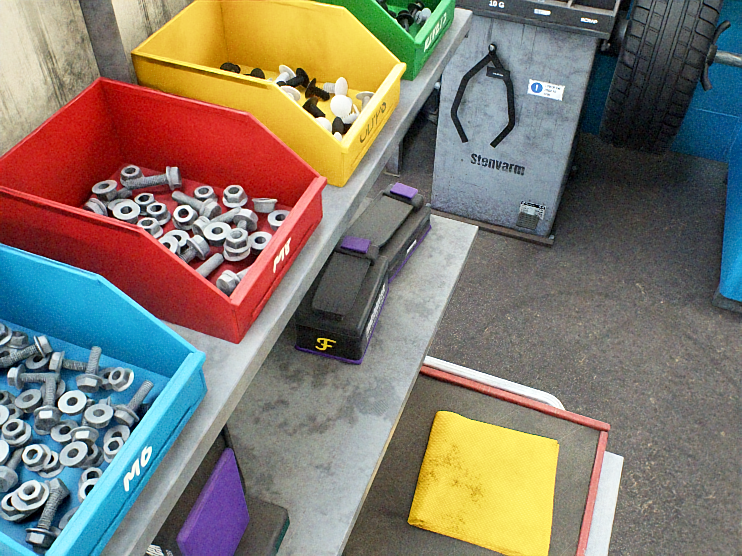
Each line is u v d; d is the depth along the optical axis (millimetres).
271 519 621
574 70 2193
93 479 356
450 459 1052
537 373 2278
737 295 2349
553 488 1031
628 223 2774
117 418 378
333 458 696
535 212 2610
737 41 2700
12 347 415
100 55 498
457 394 1145
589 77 2206
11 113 465
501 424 1108
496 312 2453
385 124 595
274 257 437
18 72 461
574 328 2407
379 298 794
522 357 2321
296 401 740
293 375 763
